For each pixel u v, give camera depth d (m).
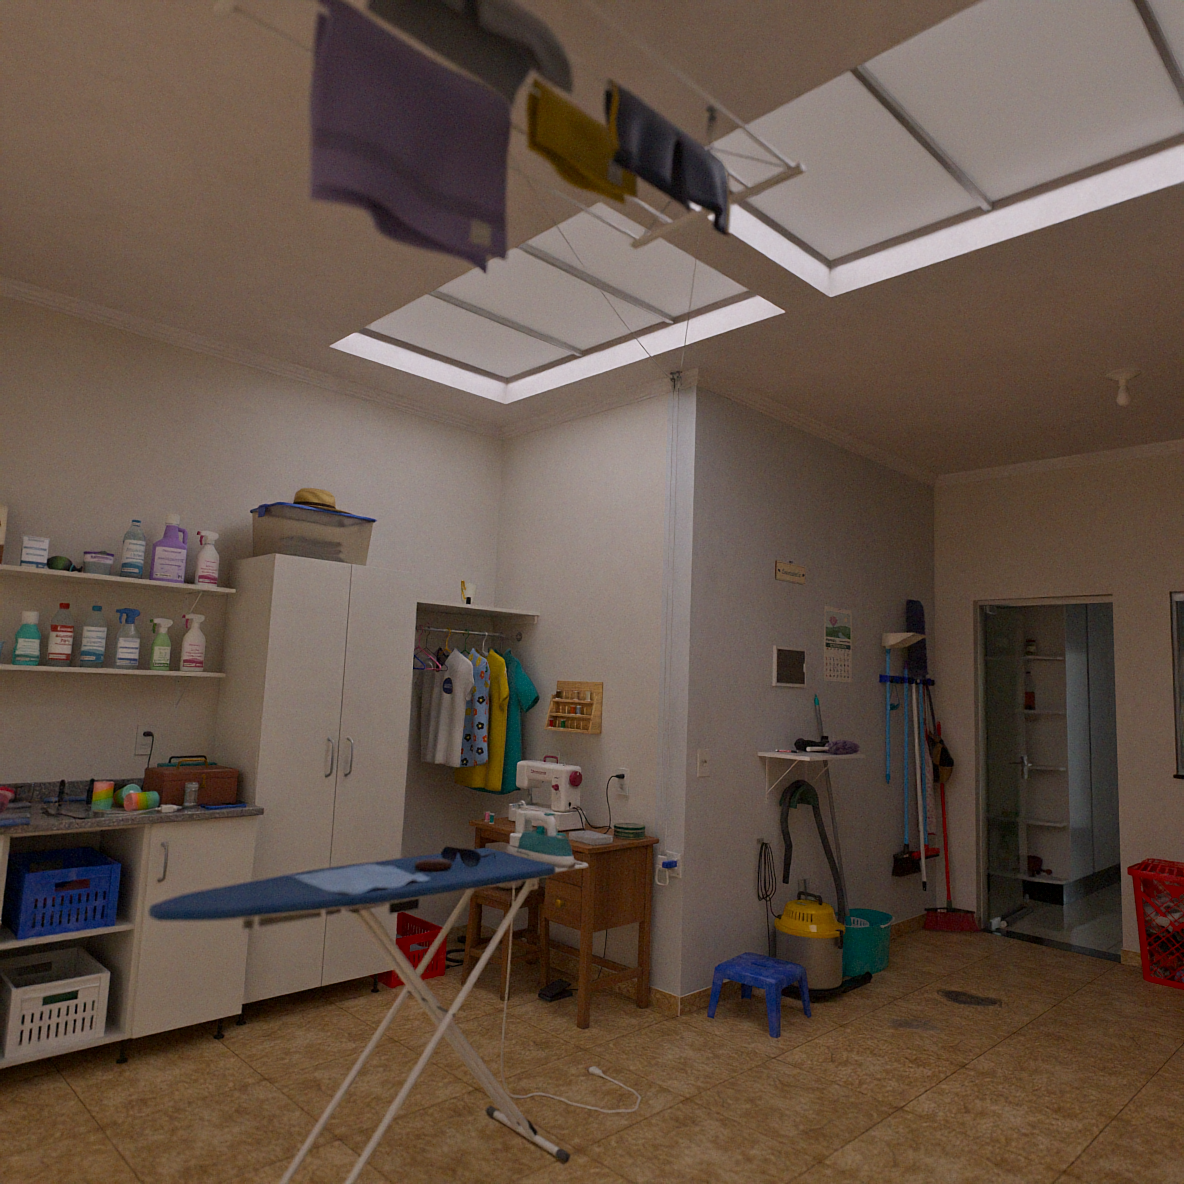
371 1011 3.734
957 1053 3.534
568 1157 2.616
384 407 4.664
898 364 3.964
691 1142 2.756
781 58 2.084
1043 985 4.432
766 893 4.230
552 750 4.610
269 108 2.343
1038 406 4.449
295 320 3.737
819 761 4.747
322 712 3.799
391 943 2.397
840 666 4.949
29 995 2.956
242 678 3.791
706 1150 2.712
